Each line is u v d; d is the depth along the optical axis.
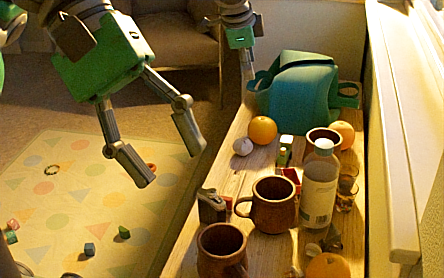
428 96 0.745
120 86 0.391
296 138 1.159
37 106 2.686
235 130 1.200
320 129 1.011
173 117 0.374
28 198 1.904
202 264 0.719
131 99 2.721
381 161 0.869
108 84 0.367
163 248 1.648
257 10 1.500
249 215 0.867
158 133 2.371
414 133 0.641
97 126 2.451
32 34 3.476
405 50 0.936
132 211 1.830
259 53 1.586
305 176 0.799
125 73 0.366
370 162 1.062
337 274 0.690
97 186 1.976
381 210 0.782
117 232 1.723
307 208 0.826
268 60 1.591
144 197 1.907
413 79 0.806
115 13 0.363
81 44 0.299
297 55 1.267
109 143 0.388
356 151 1.100
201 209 0.859
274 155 1.095
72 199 1.899
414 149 0.605
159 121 2.480
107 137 0.387
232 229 0.751
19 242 1.667
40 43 3.492
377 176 0.900
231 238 0.766
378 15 1.177
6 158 2.195
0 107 2.696
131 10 2.541
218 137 2.323
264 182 0.866
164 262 1.596
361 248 0.820
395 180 0.553
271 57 1.582
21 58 3.432
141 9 2.692
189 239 0.857
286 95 1.149
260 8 1.493
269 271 0.782
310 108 1.131
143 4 2.670
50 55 3.449
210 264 0.703
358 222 0.882
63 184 1.991
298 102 1.140
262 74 1.352
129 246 1.657
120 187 1.968
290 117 1.159
